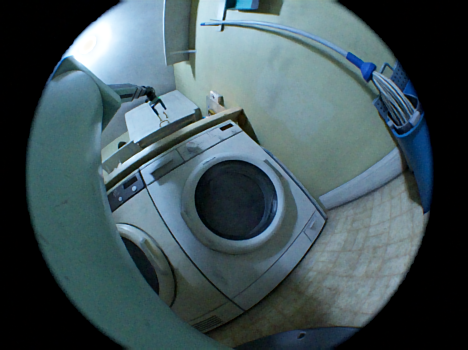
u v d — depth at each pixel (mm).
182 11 307
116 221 390
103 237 57
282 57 360
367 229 221
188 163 570
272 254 430
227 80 708
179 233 429
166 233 420
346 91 252
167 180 519
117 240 80
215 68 703
